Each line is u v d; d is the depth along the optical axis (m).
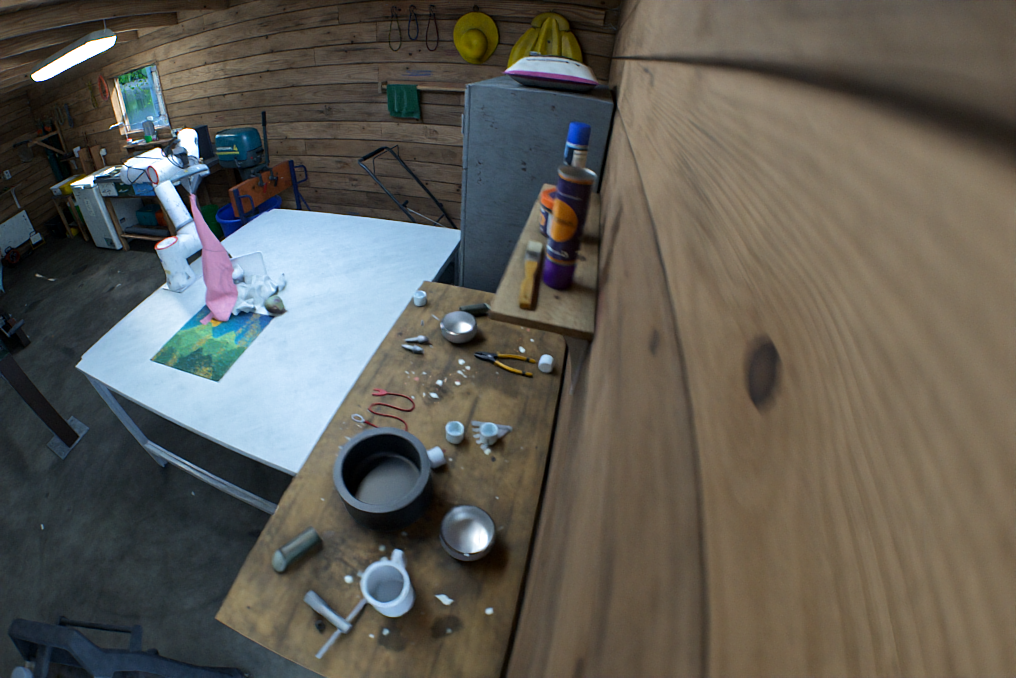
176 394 1.092
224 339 1.296
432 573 0.698
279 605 0.612
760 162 0.124
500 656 0.592
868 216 0.065
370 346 1.325
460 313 1.207
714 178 0.176
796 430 0.085
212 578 1.317
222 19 2.069
